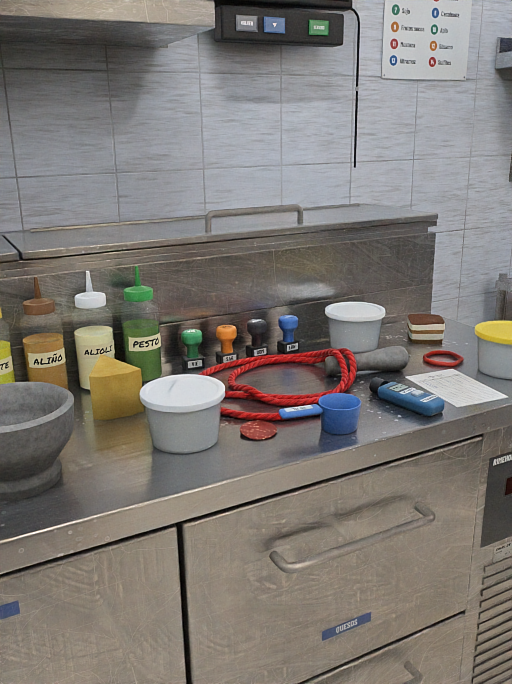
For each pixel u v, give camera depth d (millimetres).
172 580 819
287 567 853
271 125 1523
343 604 975
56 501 771
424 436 950
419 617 1066
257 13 1348
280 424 963
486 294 1996
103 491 791
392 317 1453
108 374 975
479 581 1127
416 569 1030
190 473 829
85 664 793
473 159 1830
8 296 1065
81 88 1313
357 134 1636
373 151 1671
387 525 973
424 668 1110
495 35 1750
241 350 1290
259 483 834
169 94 1396
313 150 1591
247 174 1529
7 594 721
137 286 1102
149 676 843
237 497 824
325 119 1584
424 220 1415
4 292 1061
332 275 1348
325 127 1589
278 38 1383
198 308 1228
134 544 779
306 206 1624
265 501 855
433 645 1104
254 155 1524
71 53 1288
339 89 1579
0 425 845
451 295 1931
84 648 786
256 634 910
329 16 1423
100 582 772
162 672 851
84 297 1059
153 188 1435
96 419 990
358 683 1040
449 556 1060
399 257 1416
